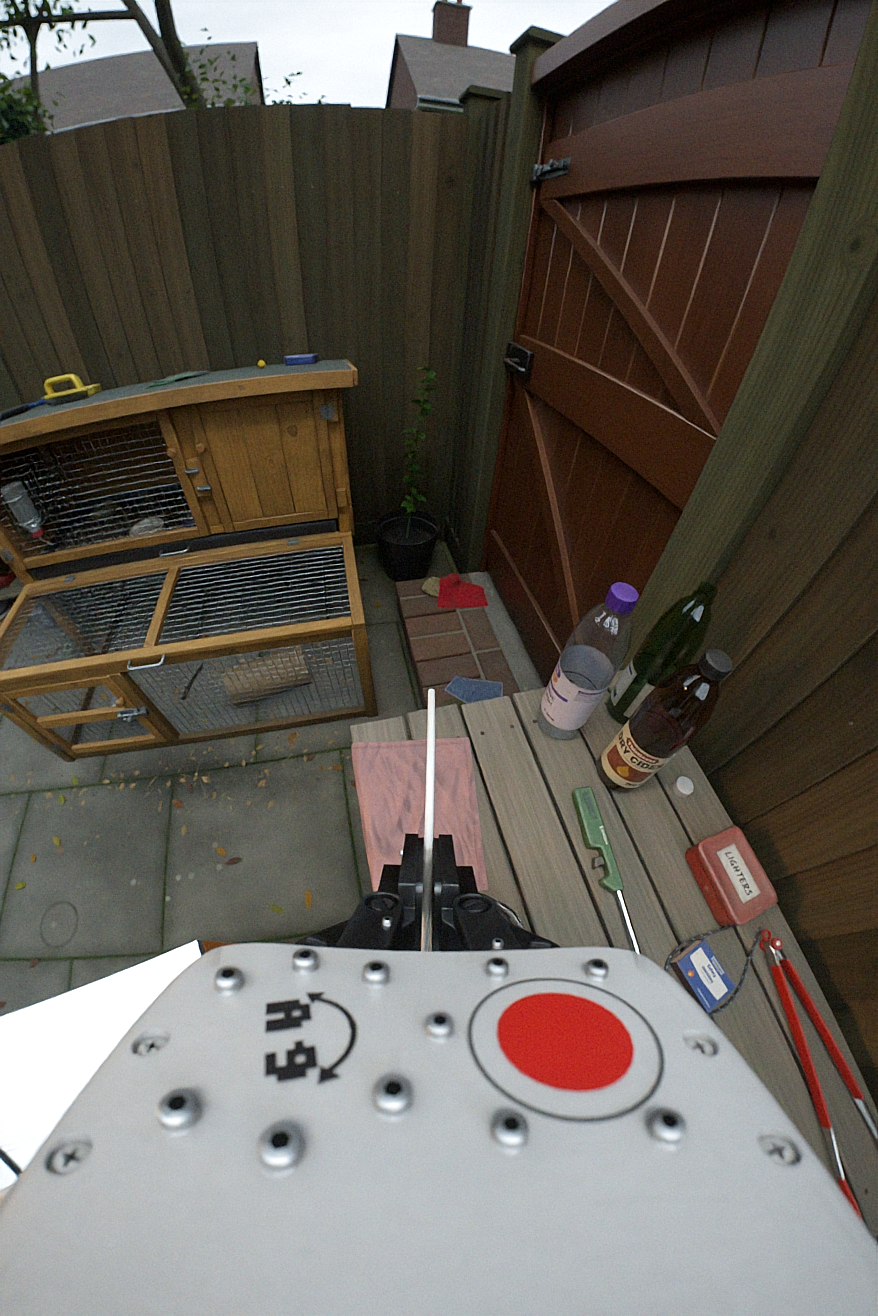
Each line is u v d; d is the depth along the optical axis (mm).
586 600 1032
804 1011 349
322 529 1324
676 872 484
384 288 1260
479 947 81
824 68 194
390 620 1771
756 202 361
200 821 1124
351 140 875
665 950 416
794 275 309
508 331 1069
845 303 272
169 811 1131
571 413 900
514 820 530
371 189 997
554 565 1129
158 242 934
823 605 400
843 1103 267
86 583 1116
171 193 837
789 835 462
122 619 1659
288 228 1025
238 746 1313
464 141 930
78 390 917
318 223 1038
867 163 194
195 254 999
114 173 739
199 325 1164
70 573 1130
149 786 1173
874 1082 284
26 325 938
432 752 155
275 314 1220
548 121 651
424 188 1028
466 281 1282
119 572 1152
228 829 1120
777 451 401
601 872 485
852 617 363
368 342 1392
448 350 1485
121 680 980
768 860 493
